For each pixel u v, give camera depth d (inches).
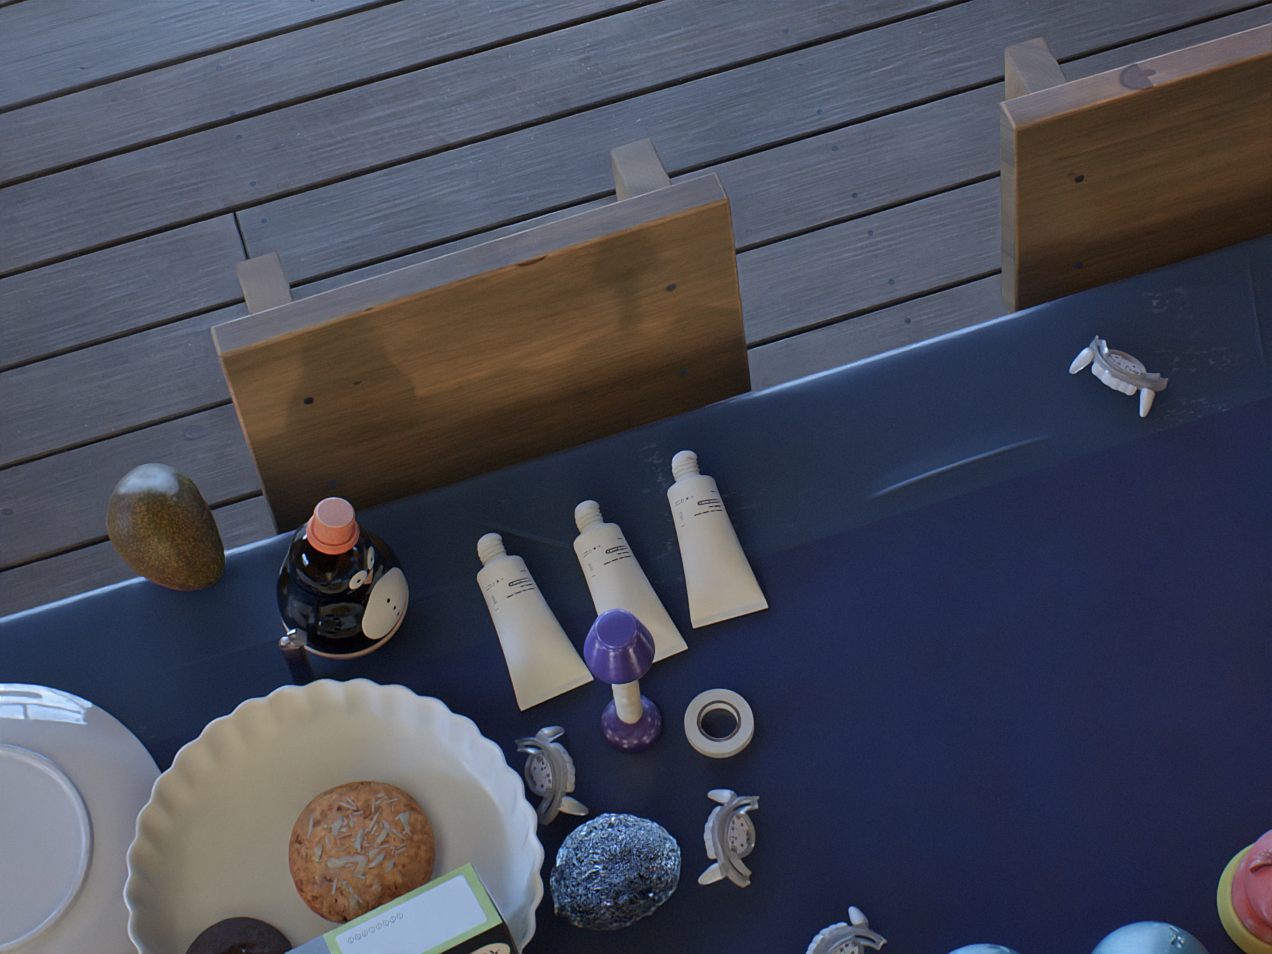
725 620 82.35
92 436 119.87
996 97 127.39
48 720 80.60
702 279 87.03
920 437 85.19
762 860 78.66
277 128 127.49
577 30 129.77
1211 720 80.38
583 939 77.63
